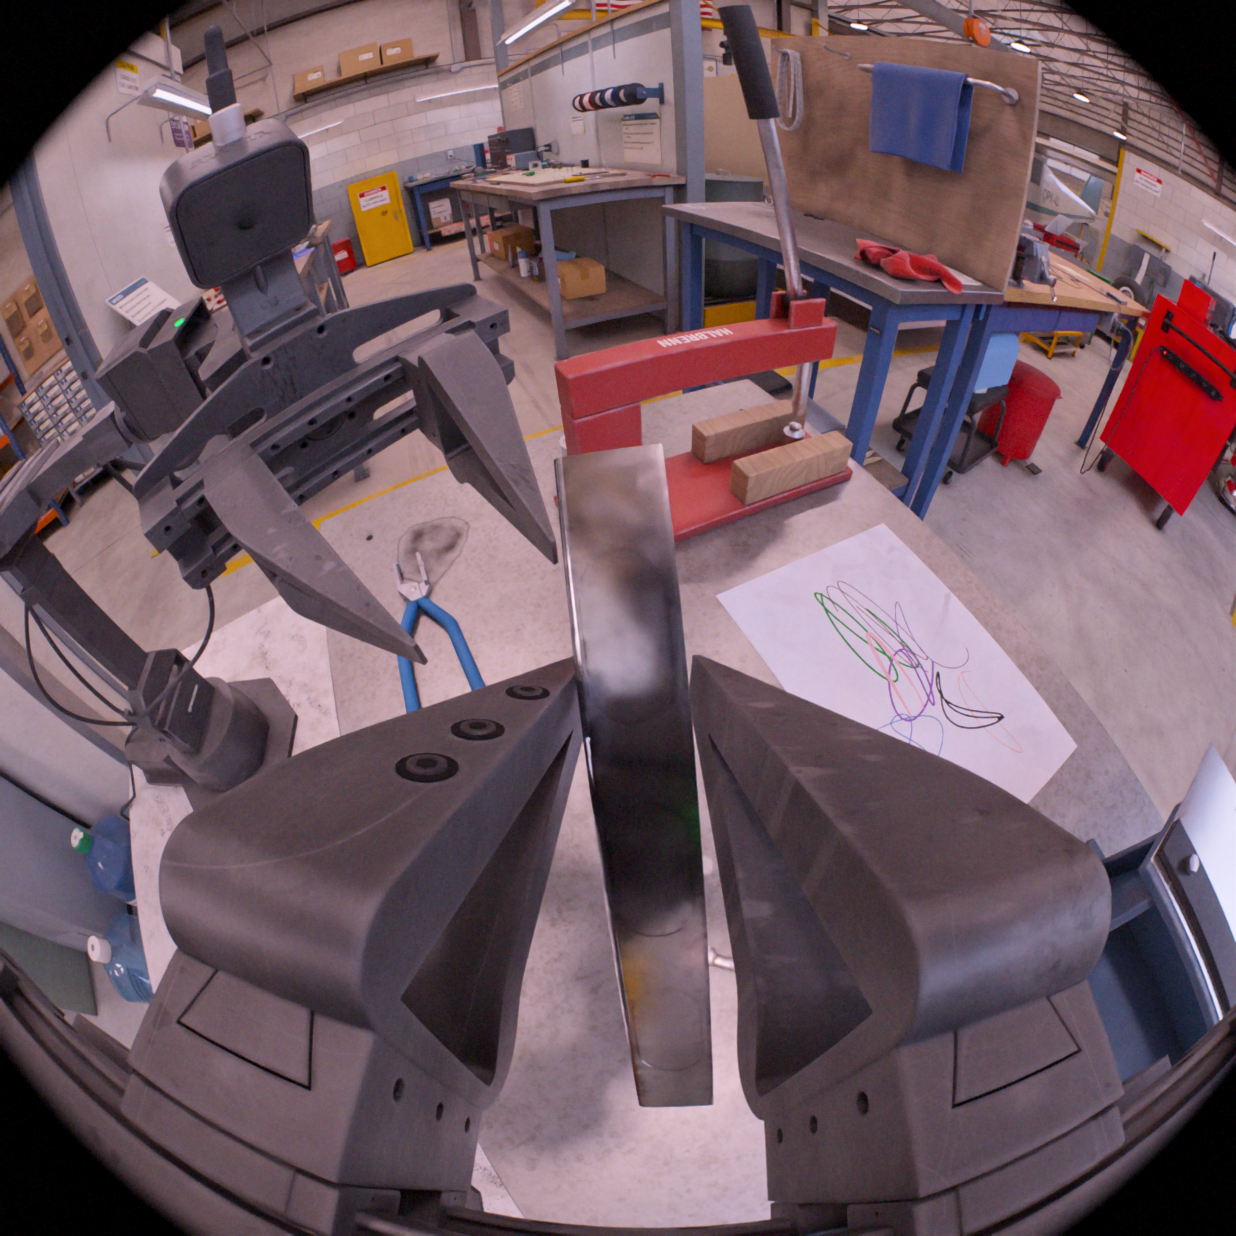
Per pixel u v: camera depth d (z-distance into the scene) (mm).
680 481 528
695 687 94
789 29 3844
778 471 484
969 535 1580
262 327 133
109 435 185
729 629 429
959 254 854
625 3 3212
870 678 392
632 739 76
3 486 195
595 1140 206
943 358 1011
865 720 371
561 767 78
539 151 2694
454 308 172
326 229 2309
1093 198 4630
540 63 2196
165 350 161
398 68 3177
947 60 493
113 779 846
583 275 2378
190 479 125
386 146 3917
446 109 3842
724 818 72
